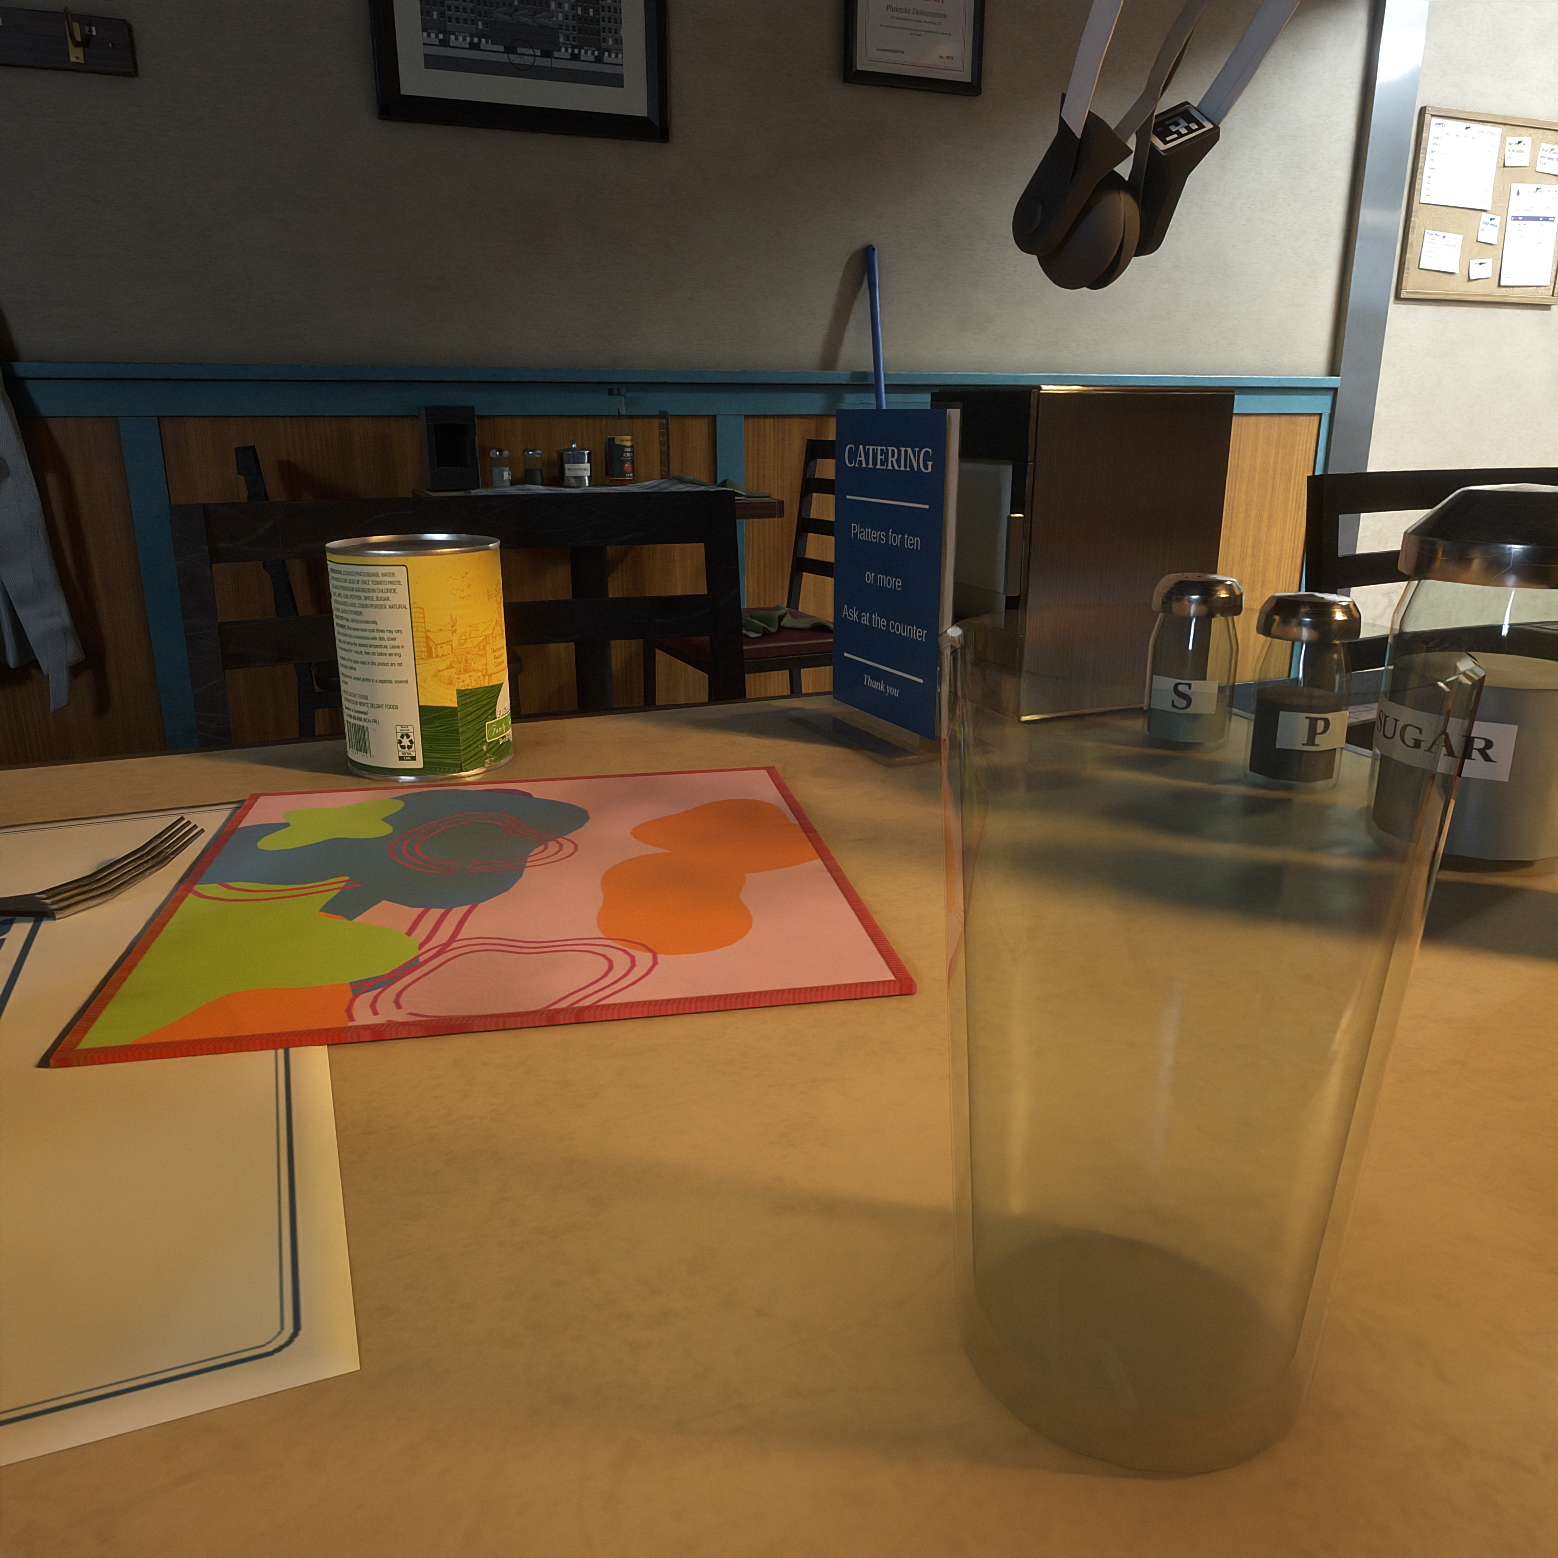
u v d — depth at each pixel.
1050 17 2.914
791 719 0.653
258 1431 0.198
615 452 2.643
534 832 0.469
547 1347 0.215
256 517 0.884
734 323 2.815
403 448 2.602
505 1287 0.230
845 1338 0.217
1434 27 3.344
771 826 0.475
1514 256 3.653
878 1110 0.288
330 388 2.509
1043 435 0.592
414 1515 0.183
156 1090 0.296
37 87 2.212
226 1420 0.200
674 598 1.006
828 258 2.860
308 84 2.372
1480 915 0.399
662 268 2.721
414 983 0.345
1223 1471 0.190
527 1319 0.222
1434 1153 0.271
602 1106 0.290
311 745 0.603
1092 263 0.411
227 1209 0.252
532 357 2.664
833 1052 0.314
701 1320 0.222
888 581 0.593
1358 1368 0.210
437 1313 0.223
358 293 2.501
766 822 0.480
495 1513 0.183
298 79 2.363
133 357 2.379
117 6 2.226
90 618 2.459
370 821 0.482
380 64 2.387
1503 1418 0.200
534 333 2.653
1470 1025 0.327
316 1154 0.271
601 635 0.999
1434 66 3.377
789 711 0.652
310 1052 0.314
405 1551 0.177
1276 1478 0.189
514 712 2.279
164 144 2.308
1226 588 0.566
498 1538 0.179
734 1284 0.231
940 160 2.902
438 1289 0.230
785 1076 0.303
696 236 2.731
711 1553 0.176
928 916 0.398
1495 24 3.420
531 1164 0.268
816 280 2.863
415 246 2.518
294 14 2.333
